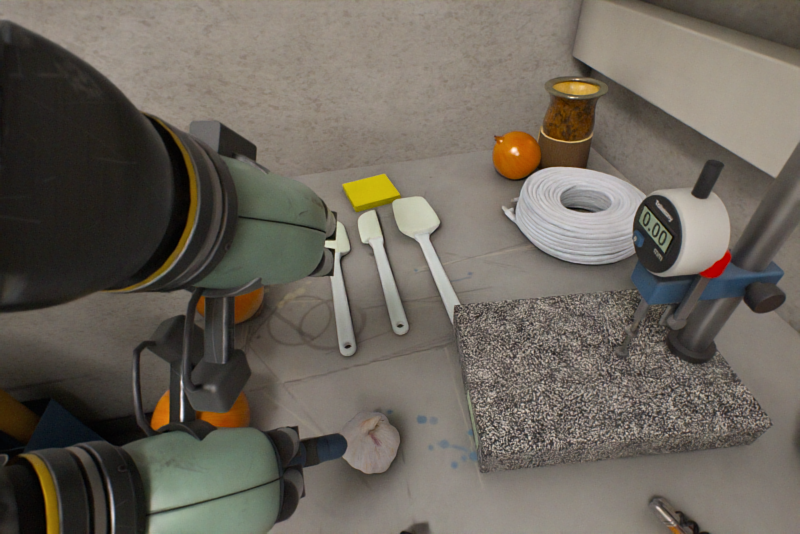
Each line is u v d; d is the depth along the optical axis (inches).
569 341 15.34
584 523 12.39
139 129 4.15
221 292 7.07
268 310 19.64
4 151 3.35
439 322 18.53
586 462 13.70
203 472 6.43
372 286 20.44
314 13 25.95
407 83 29.86
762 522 12.13
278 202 6.50
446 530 12.47
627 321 15.87
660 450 13.33
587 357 14.78
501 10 27.68
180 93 27.67
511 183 26.71
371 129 31.72
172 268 5.03
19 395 44.79
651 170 26.87
